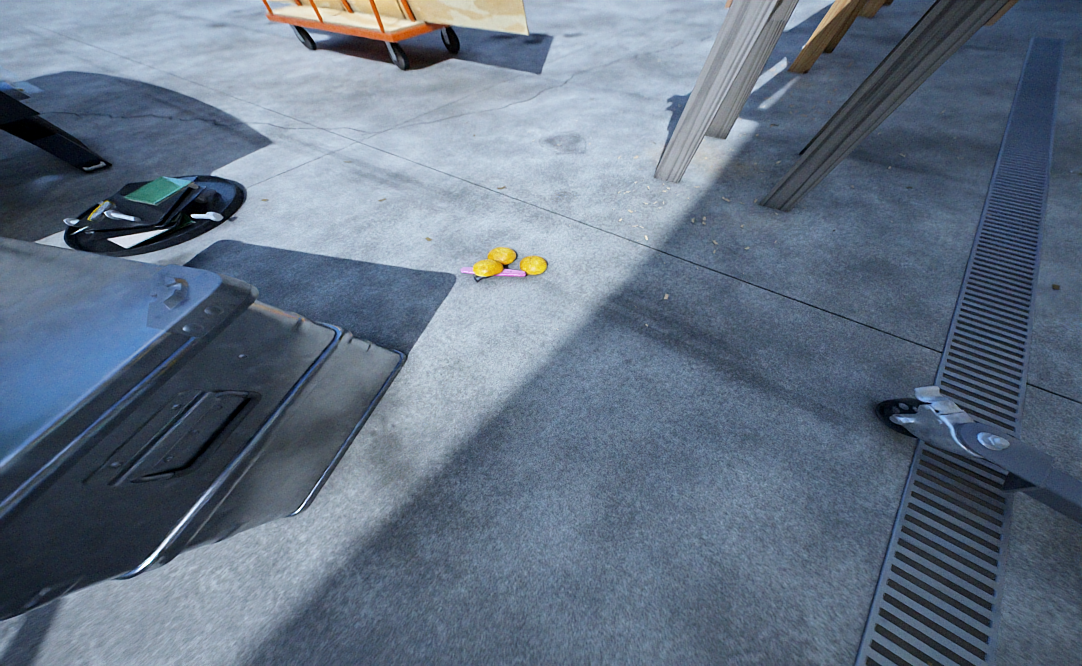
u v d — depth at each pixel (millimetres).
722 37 595
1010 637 342
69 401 204
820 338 566
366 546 415
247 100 1366
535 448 477
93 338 234
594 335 590
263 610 382
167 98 1423
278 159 1043
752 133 1008
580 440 481
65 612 389
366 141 1092
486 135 1079
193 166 1040
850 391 507
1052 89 1091
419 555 407
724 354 555
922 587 368
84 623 382
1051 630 344
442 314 635
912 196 788
